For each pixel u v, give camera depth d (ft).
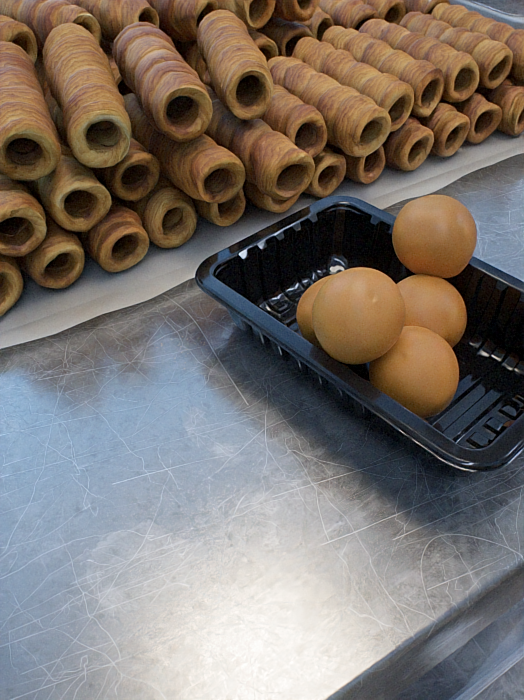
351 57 1.932
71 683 0.938
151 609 1.016
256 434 1.264
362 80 1.843
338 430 1.274
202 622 1.003
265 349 1.433
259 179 1.550
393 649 0.980
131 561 1.073
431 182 1.926
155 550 1.087
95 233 1.531
